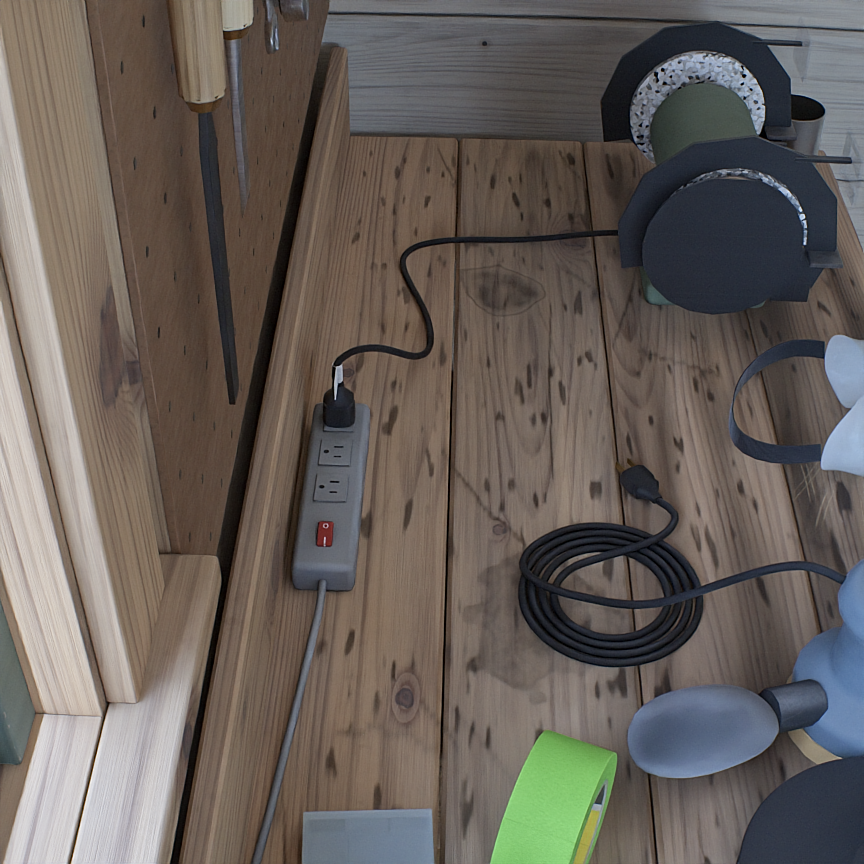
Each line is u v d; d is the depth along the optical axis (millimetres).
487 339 1394
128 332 693
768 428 1293
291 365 1171
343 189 1611
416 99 1696
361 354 1375
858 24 1604
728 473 1246
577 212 1575
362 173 1639
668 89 1474
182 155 769
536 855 841
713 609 1122
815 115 1586
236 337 982
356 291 1456
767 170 1263
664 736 944
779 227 1279
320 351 1378
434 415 1305
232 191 945
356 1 1613
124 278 671
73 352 575
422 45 1648
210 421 886
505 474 1244
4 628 651
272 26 886
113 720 704
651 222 1281
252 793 987
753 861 903
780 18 1605
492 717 1040
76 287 576
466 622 1112
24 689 684
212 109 712
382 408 1312
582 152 1687
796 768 1003
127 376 673
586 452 1266
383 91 1691
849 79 1653
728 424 1297
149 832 653
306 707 1047
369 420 1268
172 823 669
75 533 628
